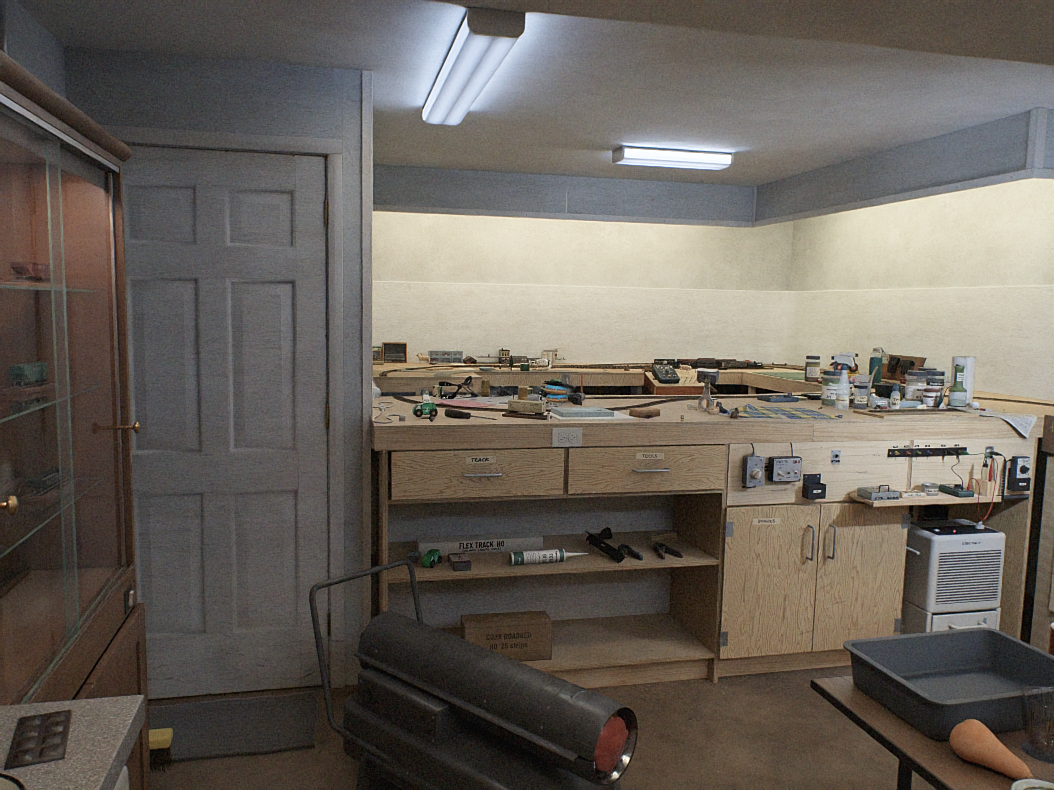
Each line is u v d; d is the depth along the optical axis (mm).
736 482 3193
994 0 1604
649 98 3273
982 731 1335
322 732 2839
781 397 3971
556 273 6145
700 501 3380
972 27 1757
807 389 4946
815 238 6226
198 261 2903
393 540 3382
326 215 2974
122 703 1149
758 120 3614
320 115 2938
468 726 2364
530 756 2229
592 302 6209
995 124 3516
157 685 3035
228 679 3090
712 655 3261
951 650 1696
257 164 2911
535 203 5209
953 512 3949
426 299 5929
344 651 3162
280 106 2905
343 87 2945
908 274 5220
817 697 3169
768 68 2837
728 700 3130
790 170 4878
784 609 3286
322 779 2559
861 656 1571
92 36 2632
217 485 3003
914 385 3797
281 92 2900
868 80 2958
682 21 1756
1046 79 2900
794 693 3198
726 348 6498
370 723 2411
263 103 2891
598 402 3691
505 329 6083
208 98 2850
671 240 6318
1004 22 1723
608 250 6215
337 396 3048
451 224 5931
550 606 3569
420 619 2828
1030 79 2904
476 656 2335
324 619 3146
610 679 3224
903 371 5091
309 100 2924
